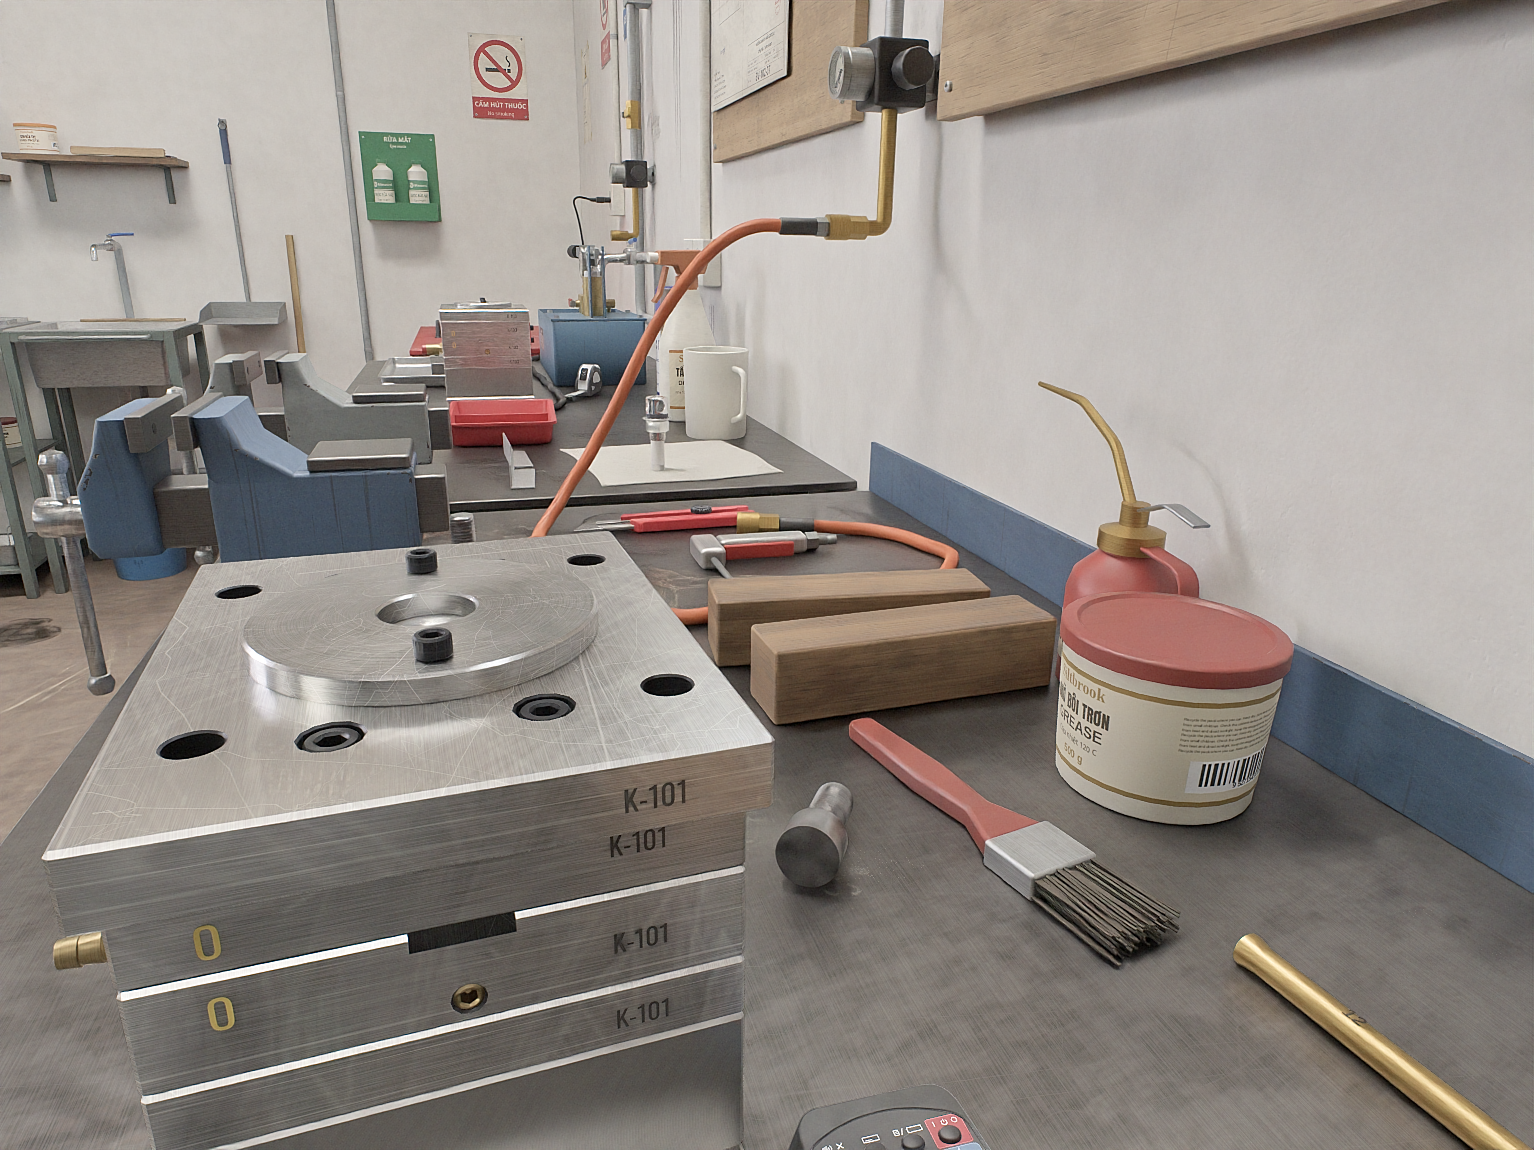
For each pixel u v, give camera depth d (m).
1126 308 0.718
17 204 3.315
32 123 3.147
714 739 0.235
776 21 1.341
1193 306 0.652
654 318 0.986
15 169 3.284
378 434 1.178
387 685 0.248
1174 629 0.528
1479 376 0.471
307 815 0.203
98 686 0.850
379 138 3.543
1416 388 0.503
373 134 3.534
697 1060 0.285
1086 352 0.769
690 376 1.484
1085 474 0.782
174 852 0.196
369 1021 0.245
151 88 3.319
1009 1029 0.375
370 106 3.510
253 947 0.228
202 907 0.201
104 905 0.194
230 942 0.226
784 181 1.442
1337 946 0.423
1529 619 0.457
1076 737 0.531
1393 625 0.526
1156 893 0.456
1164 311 0.680
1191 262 0.651
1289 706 0.591
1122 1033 0.374
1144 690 0.491
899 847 0.488
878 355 1.159
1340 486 0.552
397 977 0.244
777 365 1.542
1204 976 0.404
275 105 3.431
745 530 0.993
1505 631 0.468
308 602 0.297
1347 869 0.476
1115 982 0.400
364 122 3.520
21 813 2.035
